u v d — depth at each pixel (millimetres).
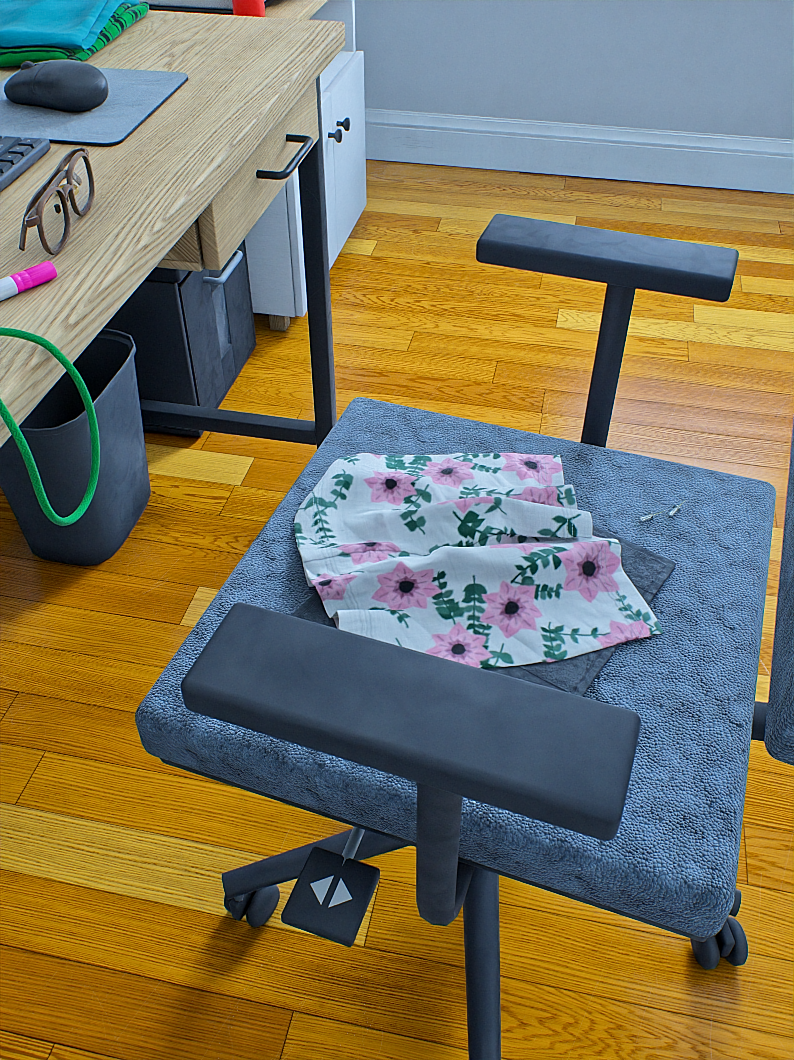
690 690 746
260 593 824
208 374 1759
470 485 922
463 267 2289
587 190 2627
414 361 1978
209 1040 999
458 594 807
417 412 1025
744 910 1104
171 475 1699
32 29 1073
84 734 1286
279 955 1065
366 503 909
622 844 648
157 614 1449
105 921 1094
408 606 804
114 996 1032
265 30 1166
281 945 1073
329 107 1981
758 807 1204
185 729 722
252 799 1212
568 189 2632
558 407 1855
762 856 1154
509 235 915
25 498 1429
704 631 792
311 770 696
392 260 2316
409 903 1110
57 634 1419
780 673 559
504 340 2040
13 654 1390
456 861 606
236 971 1052
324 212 1337
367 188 2637
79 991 1036
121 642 1407
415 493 909
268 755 705
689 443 1769
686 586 831
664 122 2568
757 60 2424
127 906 1107
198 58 1082
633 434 1790
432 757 477
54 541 1491
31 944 1074
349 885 753
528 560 798
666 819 662
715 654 773
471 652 766
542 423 1816
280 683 511
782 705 532
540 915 1099
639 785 683
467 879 717
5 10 1120
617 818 454
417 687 509
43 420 1563
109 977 1047
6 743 1275
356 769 692
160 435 1787
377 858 1152
